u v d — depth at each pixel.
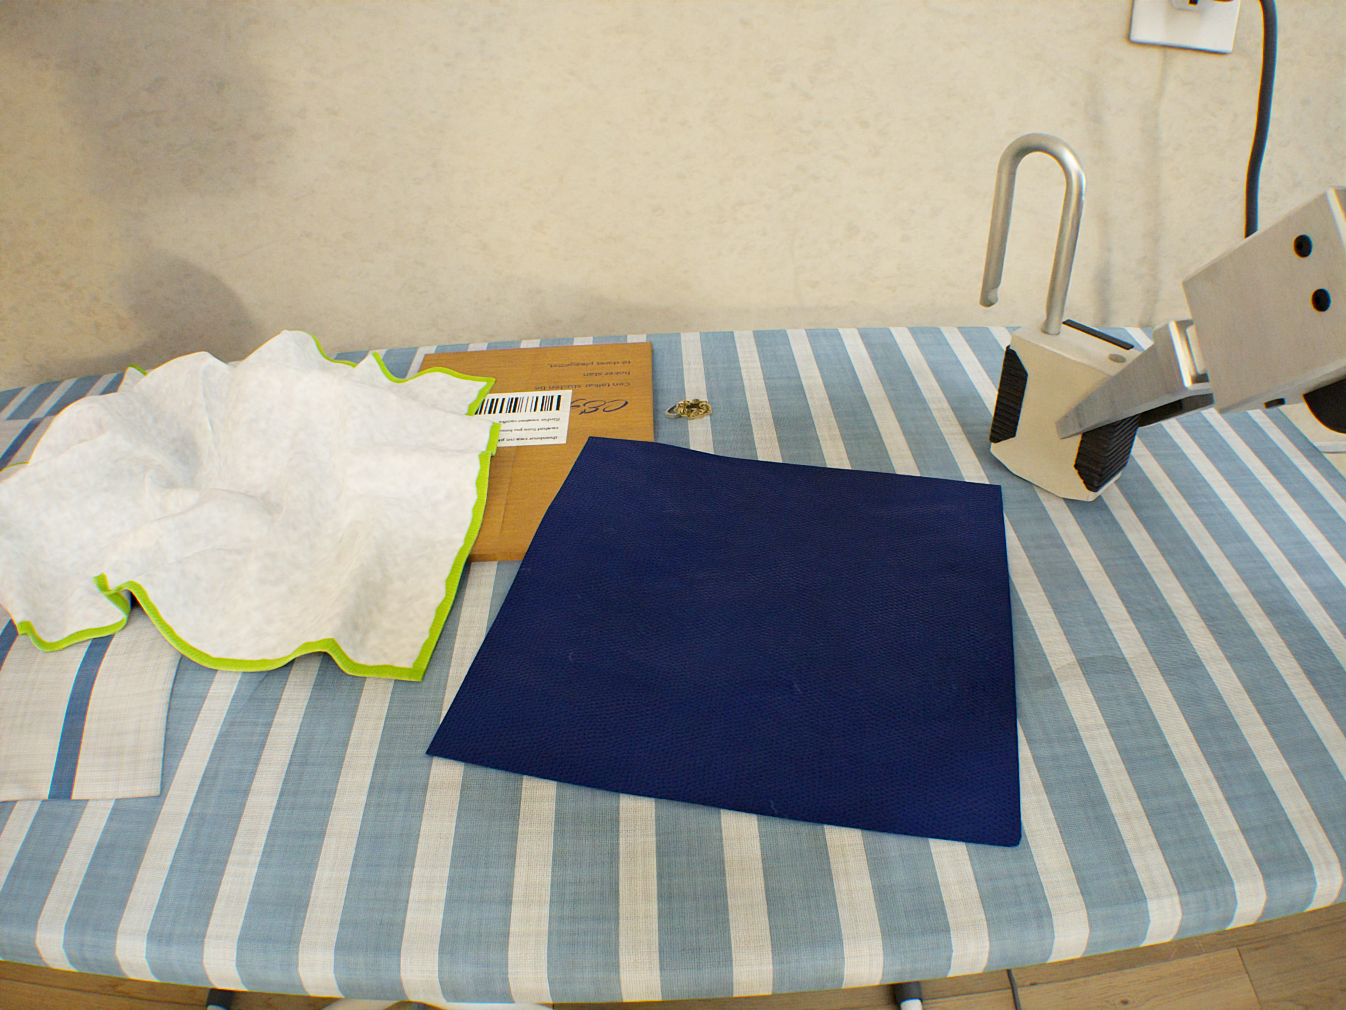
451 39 0.451
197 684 0.309
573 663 0.317
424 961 0.229
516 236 0.524
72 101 0.446
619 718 0.297
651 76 0.470
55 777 0.271
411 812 0.268
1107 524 0.374
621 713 0.299
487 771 0.281
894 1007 1.019
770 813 0.266
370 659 0.319
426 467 0.389
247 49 0.442
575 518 0.374
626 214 0.519
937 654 0.315
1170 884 0.238
